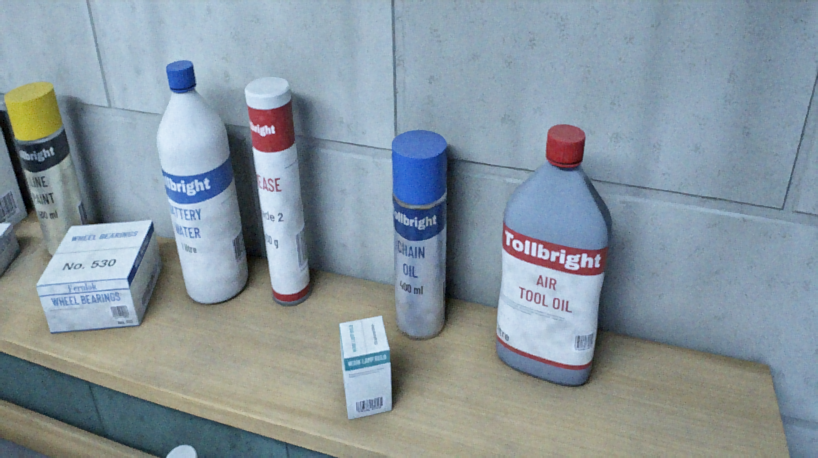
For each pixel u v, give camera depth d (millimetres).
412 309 717
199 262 759
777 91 584
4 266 847
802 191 615
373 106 722
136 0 760
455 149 714
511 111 674
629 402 662
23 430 1271
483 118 687
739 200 639
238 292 804
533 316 653
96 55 816
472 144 705
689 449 613
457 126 701
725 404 658
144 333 750
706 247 672
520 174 706
